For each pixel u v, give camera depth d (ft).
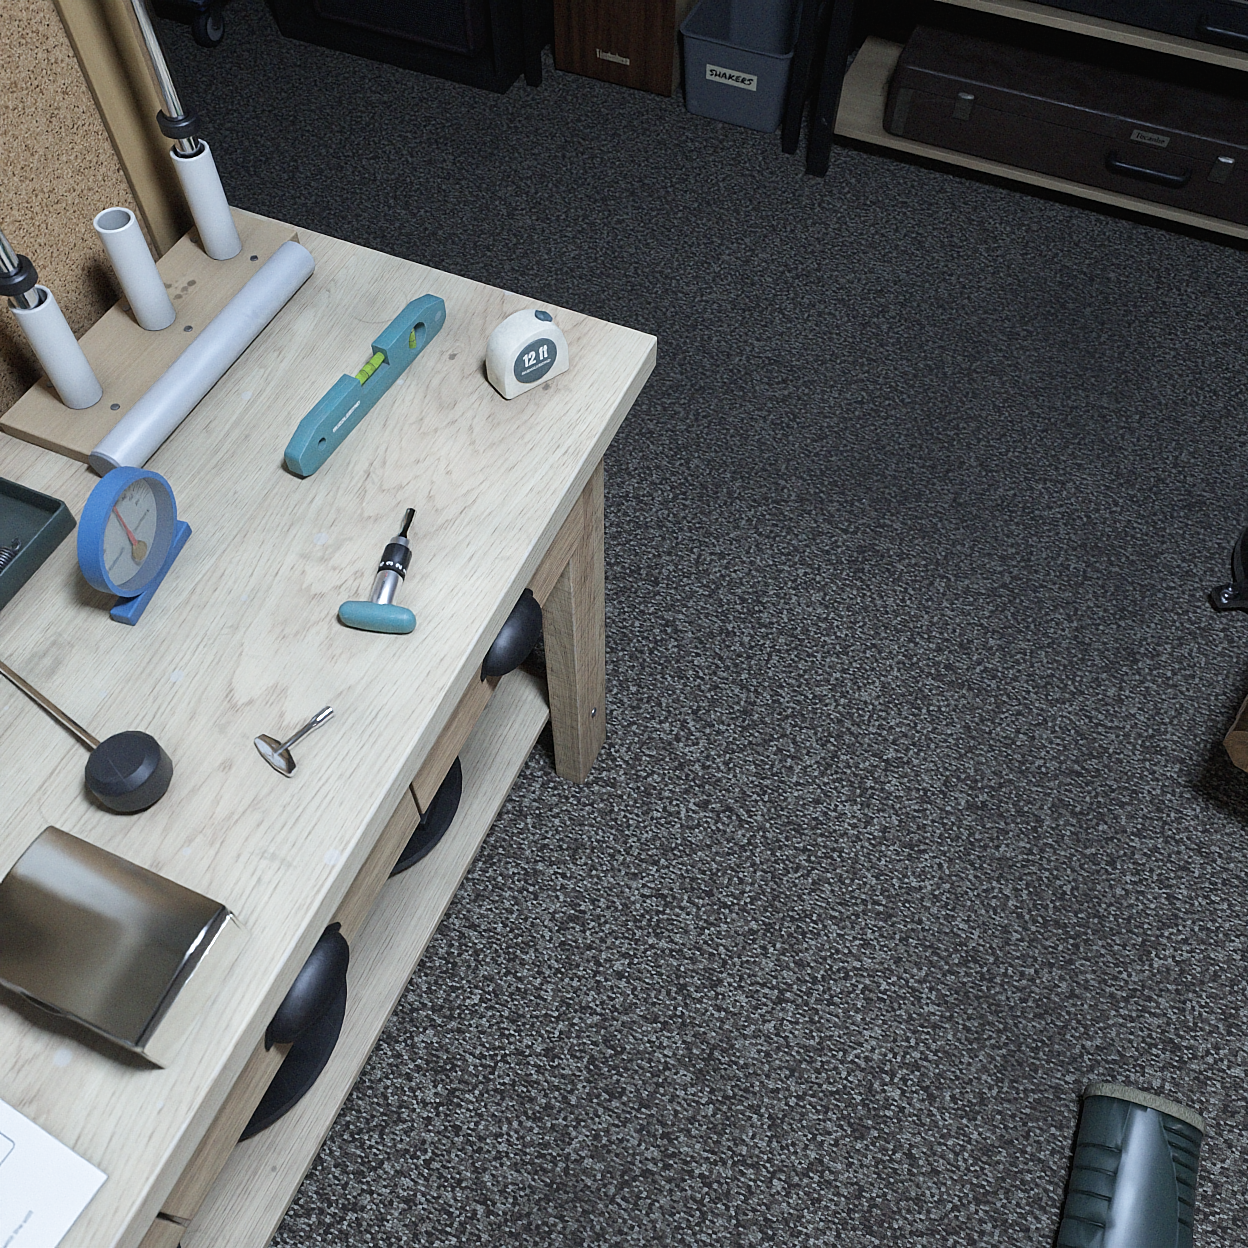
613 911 5.205
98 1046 2.343
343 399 3.177
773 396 7.013
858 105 8.160
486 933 5.141
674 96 8.758
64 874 2.334
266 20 9.271
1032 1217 4.538
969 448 6.797
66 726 2.749
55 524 3.000
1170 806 5.530
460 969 5.050
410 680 2.832
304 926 2.489
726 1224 4.510
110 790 2.526
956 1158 4.653
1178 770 5.638
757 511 6.510
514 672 5.136
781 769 5.612
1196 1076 4.842
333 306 3.578
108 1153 2.232
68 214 3.338
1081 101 7.310
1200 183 7.348
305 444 3.104
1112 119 7.254
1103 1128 4.435
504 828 5.421
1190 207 7.497
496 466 3.222
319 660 2.861
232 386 3.381
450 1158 4.628
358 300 3.594
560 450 3.258
